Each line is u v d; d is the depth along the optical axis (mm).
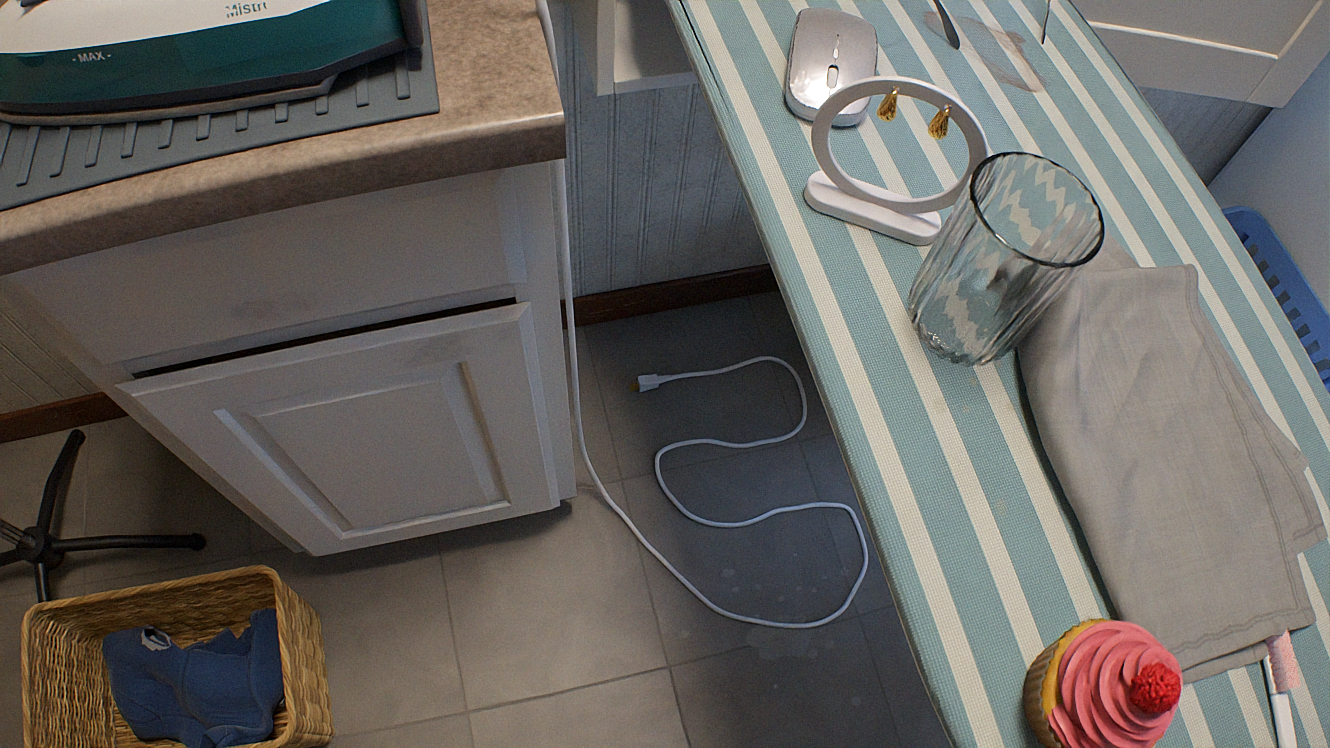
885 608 1236
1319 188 1262
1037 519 379
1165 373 413
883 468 386
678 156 1116
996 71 530
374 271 575
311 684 1028
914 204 439
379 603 1188
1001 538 373
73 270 478
